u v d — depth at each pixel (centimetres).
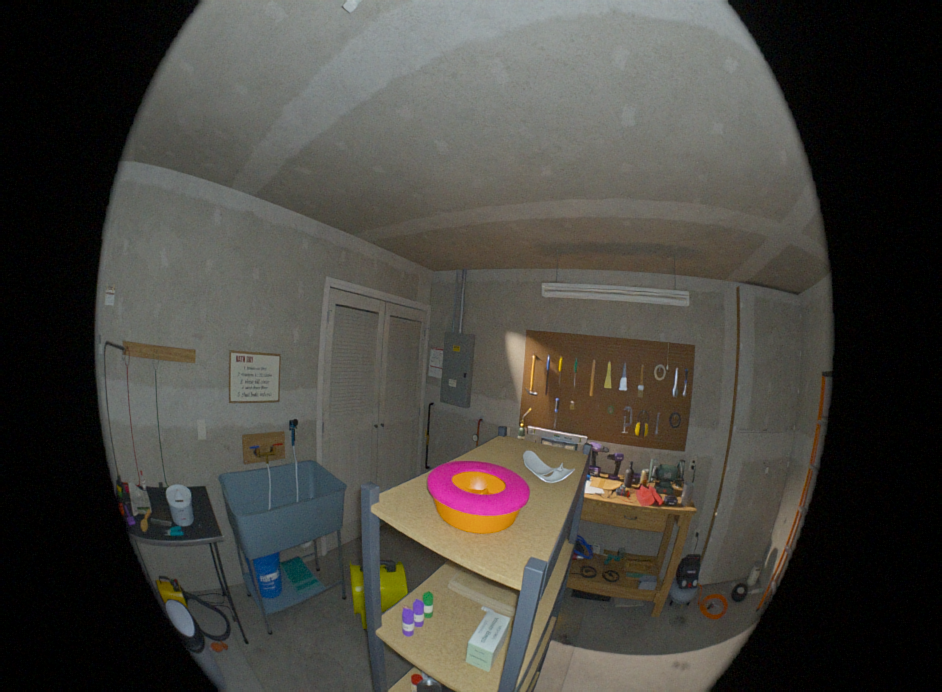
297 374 206.0
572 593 203.8
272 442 183.2
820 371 69.7
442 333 347.7
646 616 156.1
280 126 96.8
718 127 59.0
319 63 69.0
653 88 61.8
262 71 63.7
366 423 274.6
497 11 54.3
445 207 182.0
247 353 165.5
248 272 163.6
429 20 58.6
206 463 131.5
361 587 157.4
